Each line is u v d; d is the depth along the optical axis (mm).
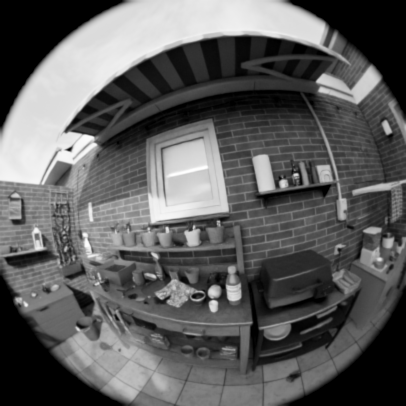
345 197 676
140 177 1046
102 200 1164
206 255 914
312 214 756
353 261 607
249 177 861
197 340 704
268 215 830
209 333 410
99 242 1182
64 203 1187
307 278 445
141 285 752
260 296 629
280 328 493
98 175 1196
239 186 875
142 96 784
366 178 591
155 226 1004
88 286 603
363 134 558
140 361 455
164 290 682
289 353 359
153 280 828
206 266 864
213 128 969
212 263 904
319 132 727
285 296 455
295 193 789
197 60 520
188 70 612
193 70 621
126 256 1079
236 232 828
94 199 1205
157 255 864
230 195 887
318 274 431
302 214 775
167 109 1013
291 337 389
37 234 643
